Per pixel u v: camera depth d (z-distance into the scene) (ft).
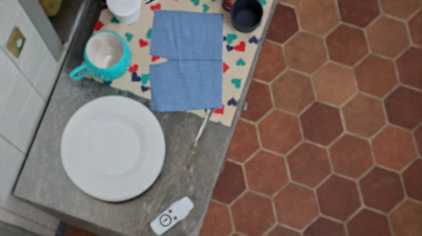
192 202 6.699
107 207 6.690
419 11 10.188
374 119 9.880
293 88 9.967
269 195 9.676
